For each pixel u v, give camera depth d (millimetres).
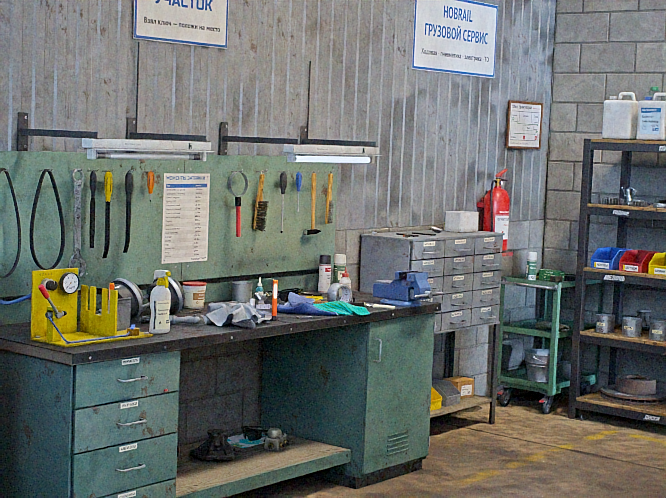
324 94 6732
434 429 7462
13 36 5151
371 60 7011
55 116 5354
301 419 6333
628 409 7651
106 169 5540
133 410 4893
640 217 7550
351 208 6990
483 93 7928
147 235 5762
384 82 7121
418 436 6440
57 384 4705
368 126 7041
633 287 8273
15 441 4884
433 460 6739
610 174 8340
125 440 4874
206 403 6220
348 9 6815
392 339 6190
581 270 7815
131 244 5691
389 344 6174
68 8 5366
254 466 5758
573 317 8559
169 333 5154
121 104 5630
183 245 5945
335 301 5988
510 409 8106
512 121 8210
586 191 7770
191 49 5944
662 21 8065
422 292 6233
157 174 5778
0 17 5104
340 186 6893
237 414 6403
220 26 6067
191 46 5943
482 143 7969
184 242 5948
